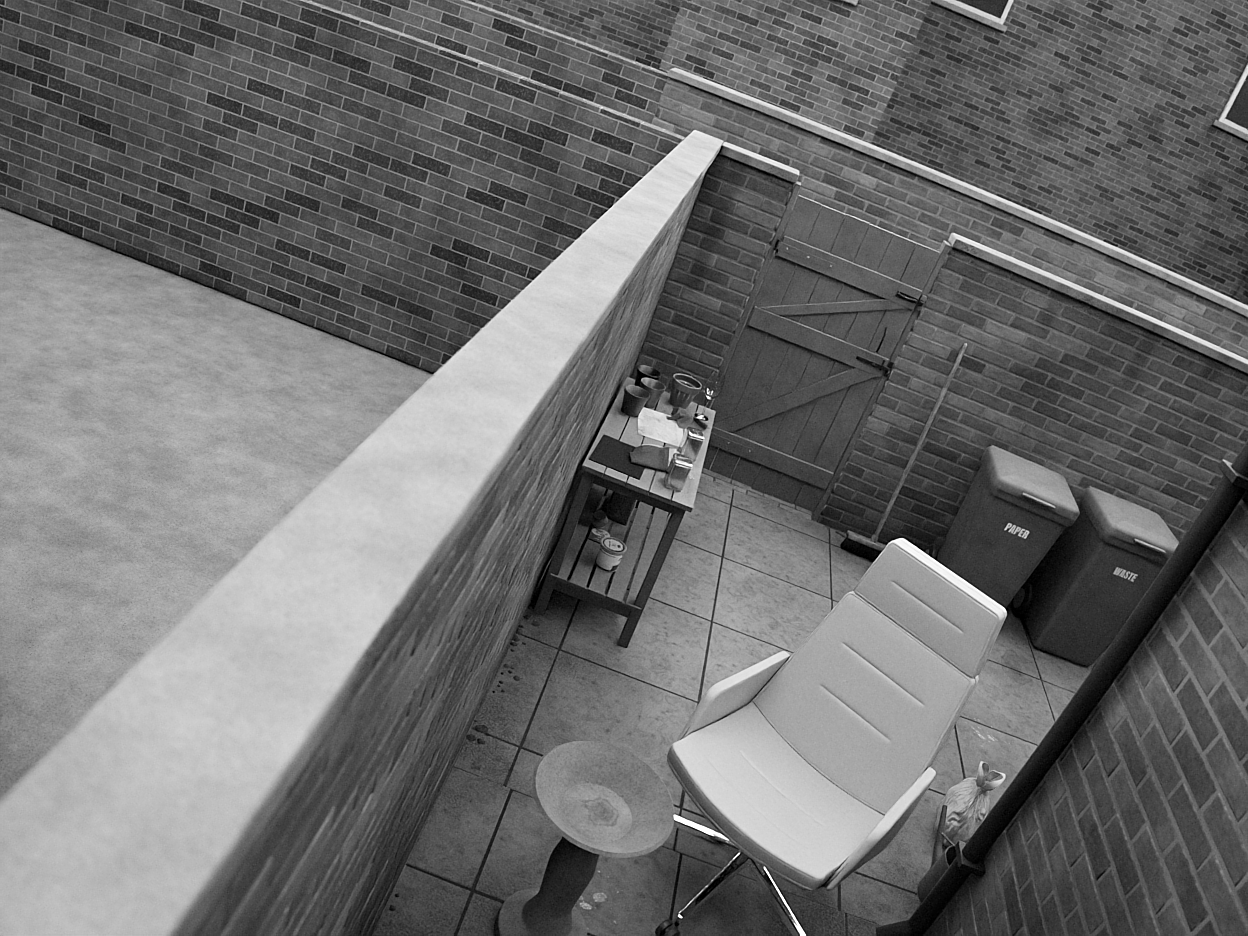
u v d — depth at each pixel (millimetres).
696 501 5514
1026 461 5220
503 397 1555
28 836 670
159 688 830
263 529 4025
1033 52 11847
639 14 12447
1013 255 6307
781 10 9117
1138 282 6237
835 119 9454
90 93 5413
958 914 2942
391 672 1321
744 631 4550
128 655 3200
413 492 1233
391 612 1025
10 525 3520
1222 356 4978
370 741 1378
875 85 9260
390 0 6270
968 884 2963
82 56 5328
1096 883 2322
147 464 4129
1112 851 2307
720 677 4188
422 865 2887
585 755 2665
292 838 1078
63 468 3910
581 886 2624
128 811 718
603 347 2832
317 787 1114
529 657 3883
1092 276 6273
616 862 3142
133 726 786
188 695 835
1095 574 5035
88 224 5763
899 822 2882
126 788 734
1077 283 6309
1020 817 2820
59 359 4592
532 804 3240
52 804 699
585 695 3801
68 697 2967
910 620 3087
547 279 2135
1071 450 5362
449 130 5191
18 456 3873
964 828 3637
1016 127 12255
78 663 3095
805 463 5640
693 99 6238
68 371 4530
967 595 2963
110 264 5648
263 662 899
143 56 5275
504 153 5196
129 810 719
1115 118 11994
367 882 2016
